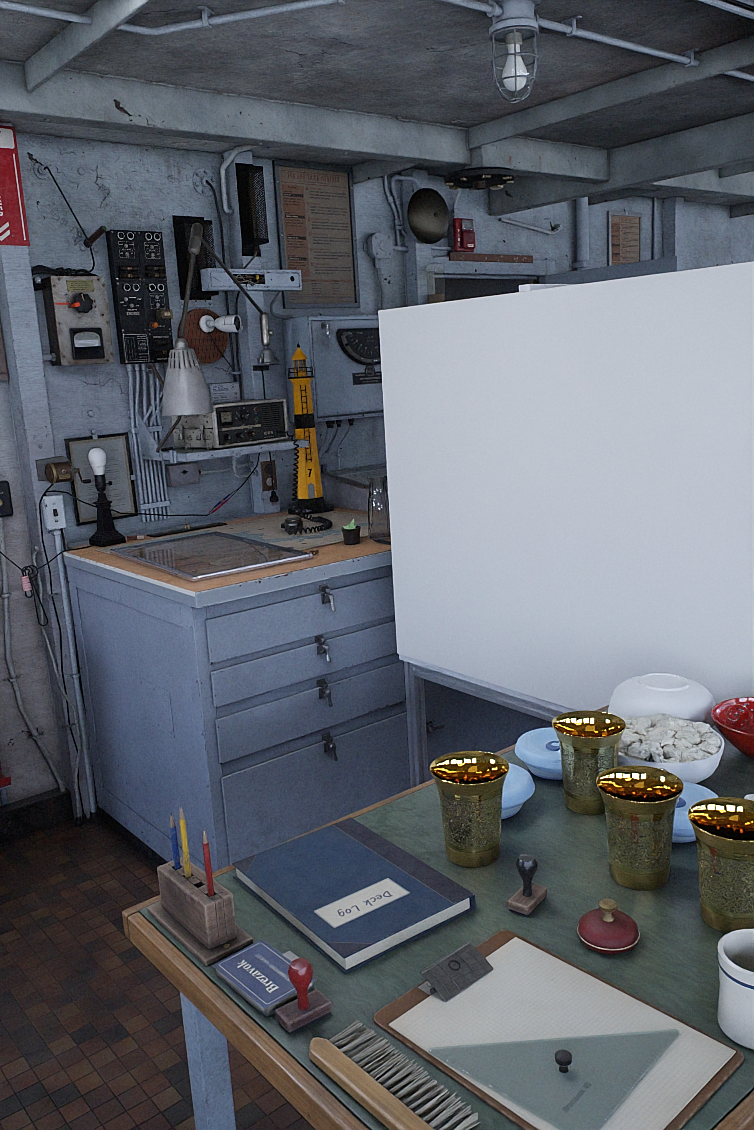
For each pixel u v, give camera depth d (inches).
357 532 118.29
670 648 79.70
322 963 44.50
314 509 144.36
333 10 86.04
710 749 59.16
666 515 77.67
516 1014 40.00
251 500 150.04
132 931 49.16
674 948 44.07
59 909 112.31
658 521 78.39
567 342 82.58
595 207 192.70
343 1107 35.81
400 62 102.04
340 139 119.93
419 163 131.58
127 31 88.23
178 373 118.82
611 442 80.75
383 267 160.64
